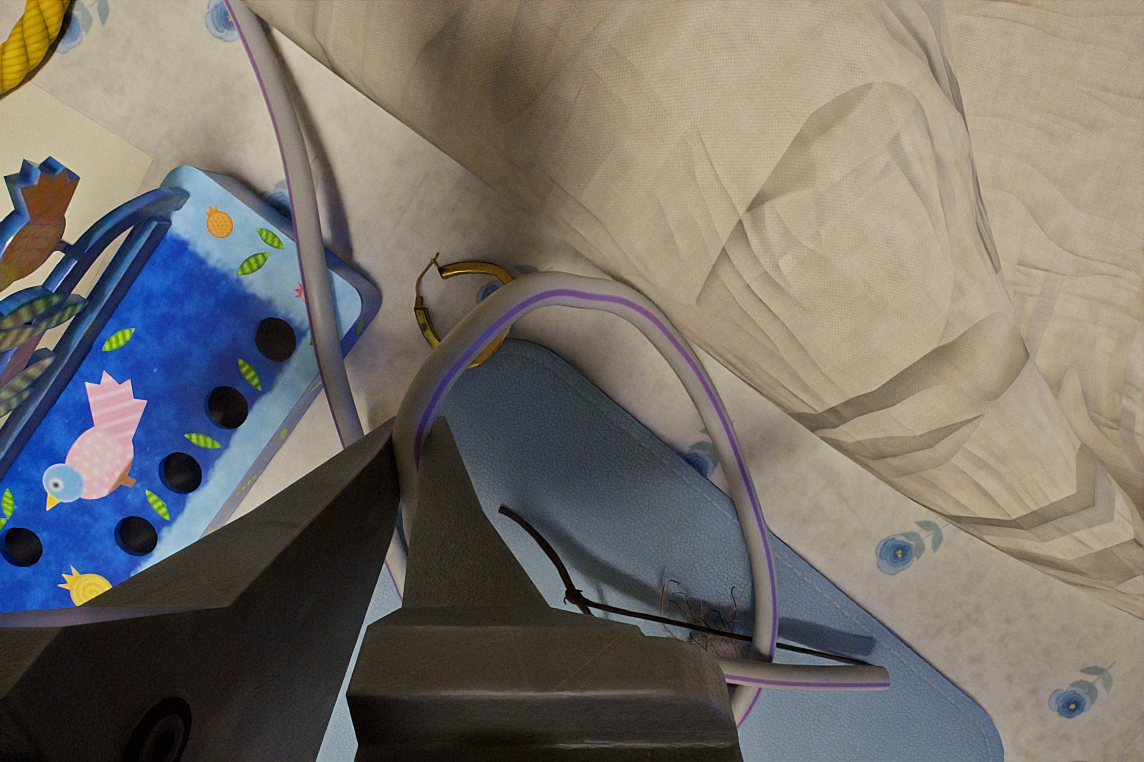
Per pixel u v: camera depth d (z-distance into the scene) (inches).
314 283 6.24
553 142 4.90
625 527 7.53
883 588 7.69
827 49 4.08
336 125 7.05
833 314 4.34
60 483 6.88
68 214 7.27
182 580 2.96
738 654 7.46
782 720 7.85
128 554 7.02
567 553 7.59
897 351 4.23
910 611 7.72
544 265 7.22
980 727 7.79
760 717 7.85
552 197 5.36
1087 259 6.30
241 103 7.05
